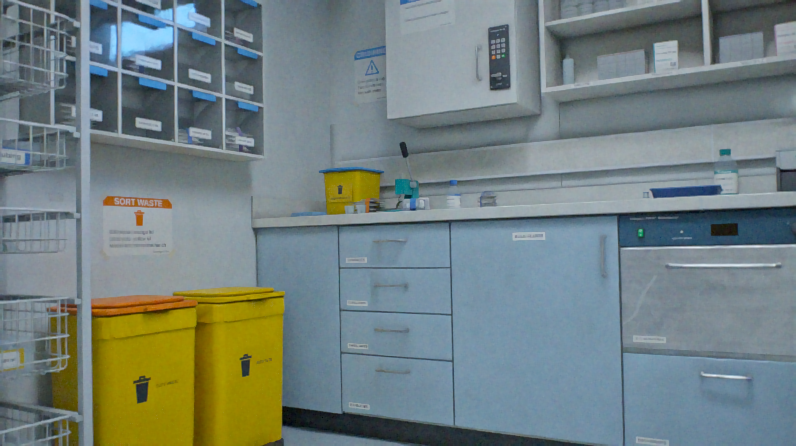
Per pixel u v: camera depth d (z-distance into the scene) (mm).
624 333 2115
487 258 2357
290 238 2811
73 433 1944
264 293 2449
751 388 1930
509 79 2610
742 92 2464
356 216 2617
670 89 2593
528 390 2274
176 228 2543
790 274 1884
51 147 2115
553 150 2791
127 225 2352
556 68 2738
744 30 2458
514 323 2303
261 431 2422
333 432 2760
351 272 2651
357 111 3346
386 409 2559
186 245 2583
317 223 2713
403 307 2528
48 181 2103
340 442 2617
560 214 2205
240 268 2834
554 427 2226
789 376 1881
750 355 1950
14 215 1817
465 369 2394
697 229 2011
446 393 2431
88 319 1717
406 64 2860
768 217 1915
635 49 2657
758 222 1927
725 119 2493
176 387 2085
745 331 1940
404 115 2861
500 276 2331
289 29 3167
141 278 2397
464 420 2393
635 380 2096
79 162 1718
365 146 3313
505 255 2323
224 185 2769
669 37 2592
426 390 2473
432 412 2459
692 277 2016
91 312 1888
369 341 2603
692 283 2016
